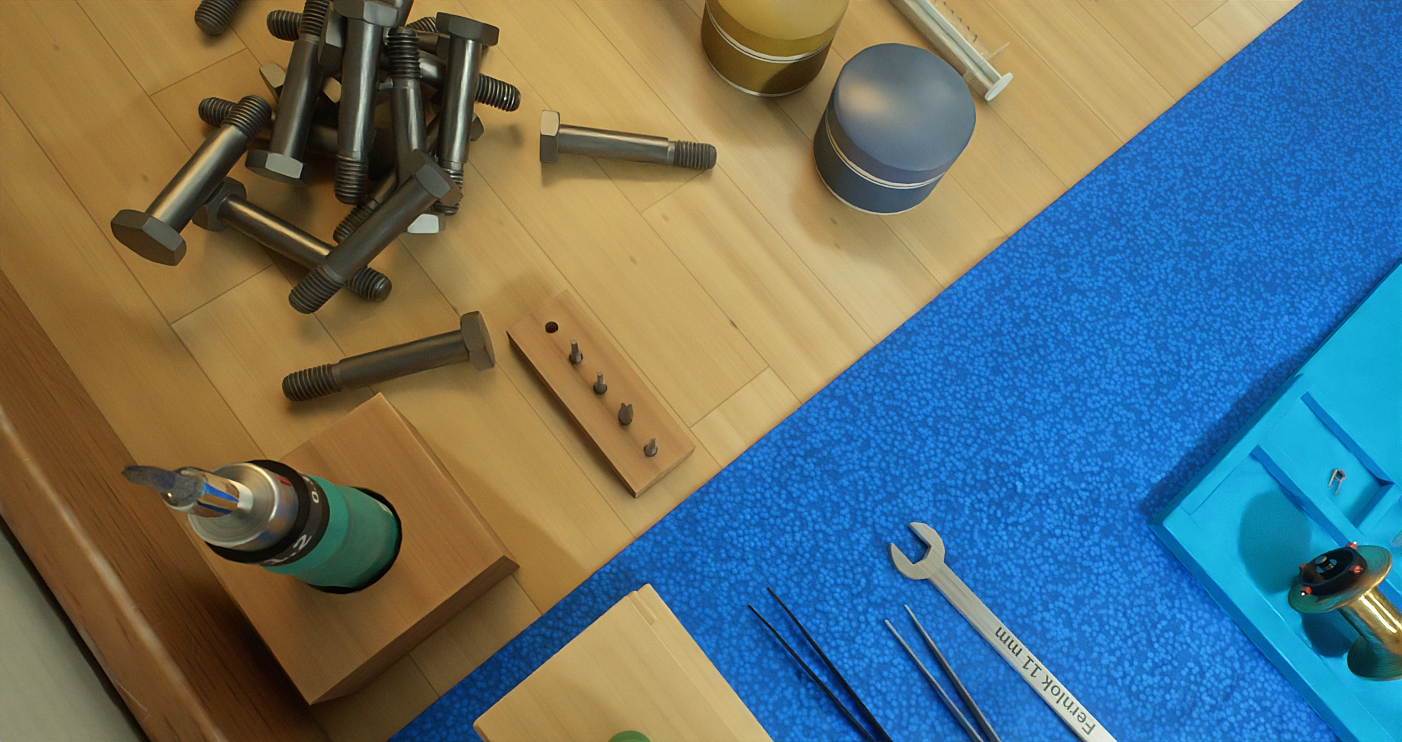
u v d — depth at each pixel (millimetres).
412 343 311
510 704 186
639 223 356
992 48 413
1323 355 381
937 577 323
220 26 346
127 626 221
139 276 318
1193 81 426
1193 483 350
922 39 408
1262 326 385
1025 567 334
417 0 372
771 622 312
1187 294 384
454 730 286
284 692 272
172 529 283
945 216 380
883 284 364
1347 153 425
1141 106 416
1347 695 327
